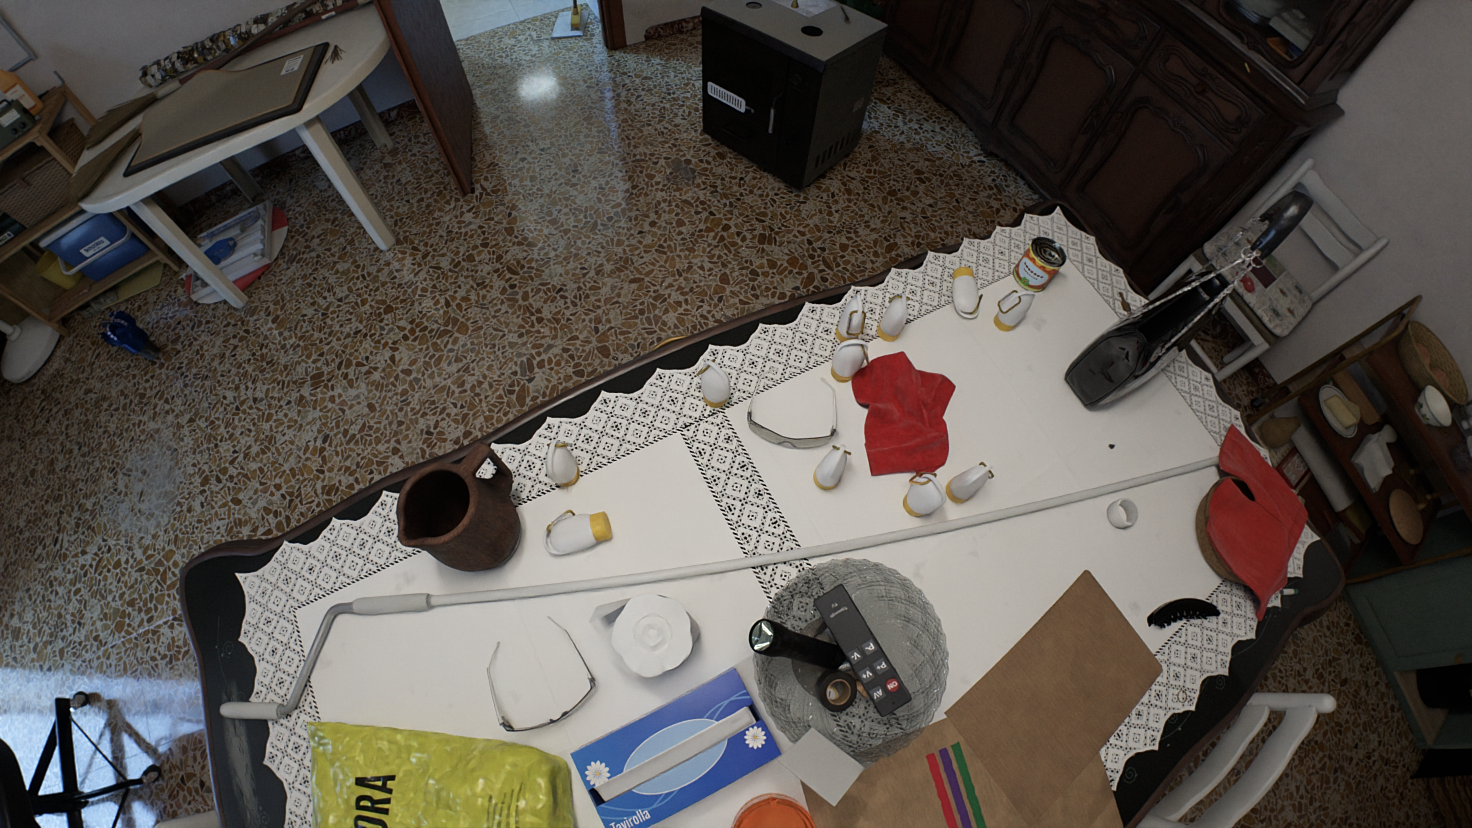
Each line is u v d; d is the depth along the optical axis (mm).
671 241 2057
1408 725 1225
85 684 1224
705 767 587
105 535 1457
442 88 1921
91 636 1297
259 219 2054
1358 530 1380
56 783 1062
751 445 844
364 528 764
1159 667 691
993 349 935
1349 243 1339
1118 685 683
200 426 1666
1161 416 885
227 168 2005
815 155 2041
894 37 2503
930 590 751
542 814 546
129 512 1503
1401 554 1108
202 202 2141
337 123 2263
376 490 793
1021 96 2003
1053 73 1824
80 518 1474
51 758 1037
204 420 1677
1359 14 870
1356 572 1421
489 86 2529
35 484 1513
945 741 658
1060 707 673
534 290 1945
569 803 598
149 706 1231
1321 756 1223
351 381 1764
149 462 1592
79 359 1782
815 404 878
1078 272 1028
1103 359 805
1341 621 1423
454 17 2898
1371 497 1179
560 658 700
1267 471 831
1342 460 1254
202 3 1510
